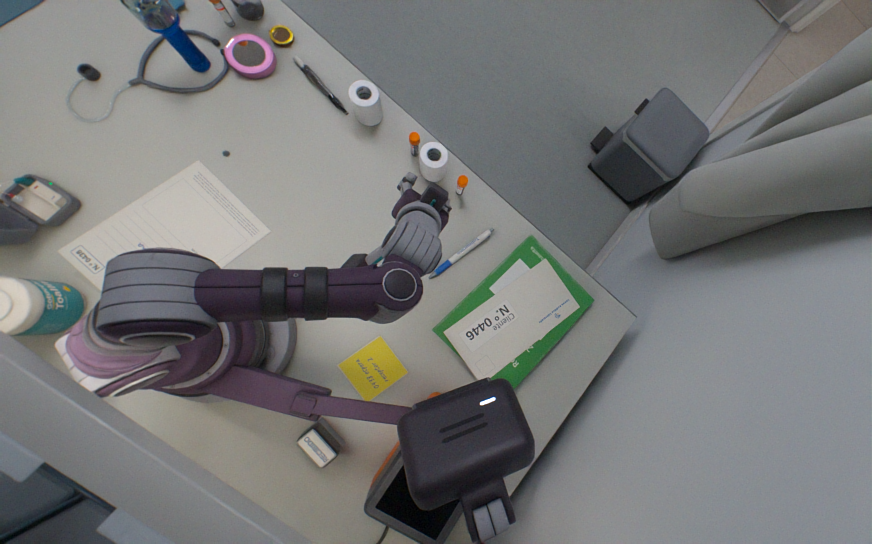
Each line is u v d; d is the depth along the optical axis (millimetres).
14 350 255
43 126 612
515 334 757
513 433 318
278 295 308
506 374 744
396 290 344
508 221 798
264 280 306
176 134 659
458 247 764
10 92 606
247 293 301
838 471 374
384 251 377
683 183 768
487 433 317
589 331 818
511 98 1644
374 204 731
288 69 717
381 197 736
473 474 301
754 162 623
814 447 408
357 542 663
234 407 638
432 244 386
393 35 1540
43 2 630
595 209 1692
